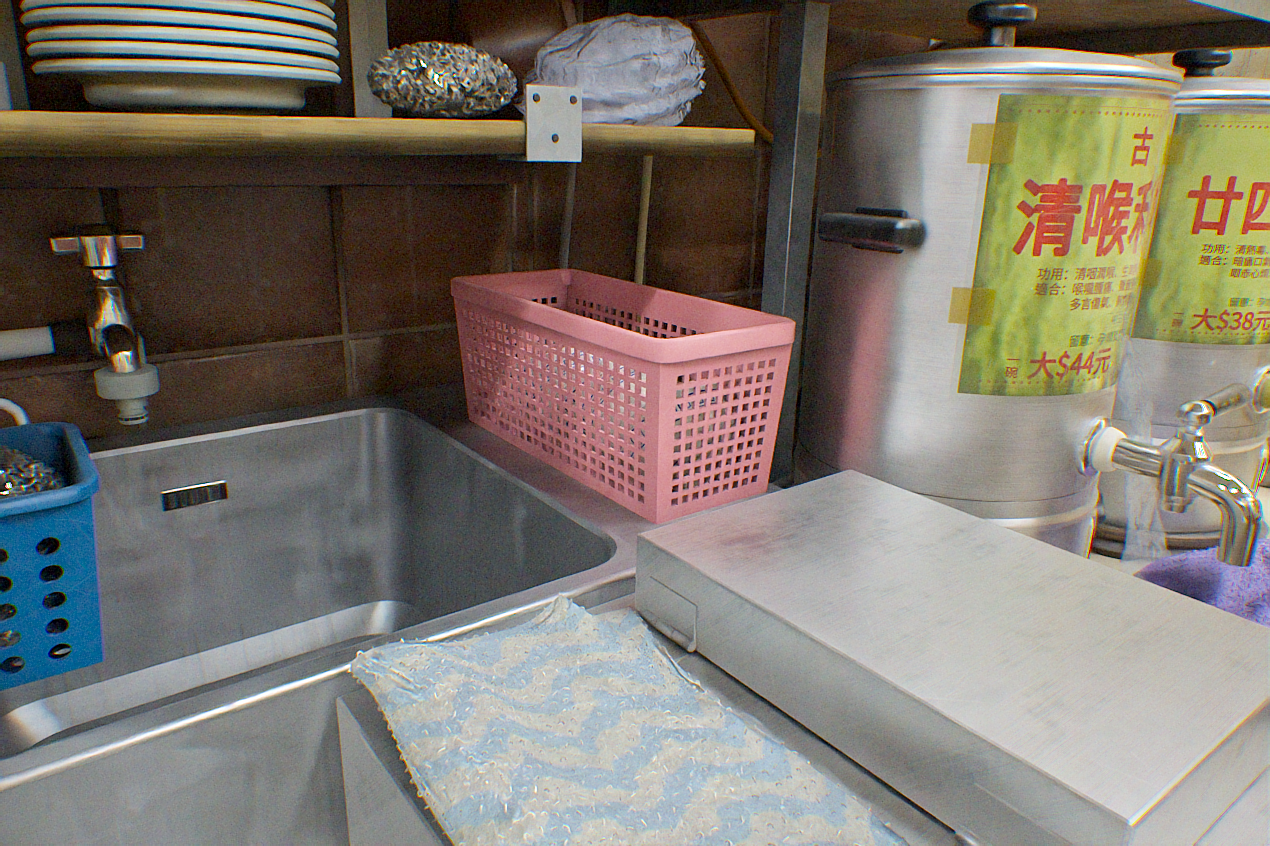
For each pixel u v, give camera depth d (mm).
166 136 344
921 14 819
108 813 317
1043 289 467
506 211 777
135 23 356
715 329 576
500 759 297
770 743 322
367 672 340
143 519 621
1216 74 1472
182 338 641
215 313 651
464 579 652
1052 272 464
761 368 518
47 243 577
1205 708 297
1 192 556
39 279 579
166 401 646
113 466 602
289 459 675
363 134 390
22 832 301
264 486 668
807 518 441
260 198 649
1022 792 271
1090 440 504
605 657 364
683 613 397
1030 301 469
